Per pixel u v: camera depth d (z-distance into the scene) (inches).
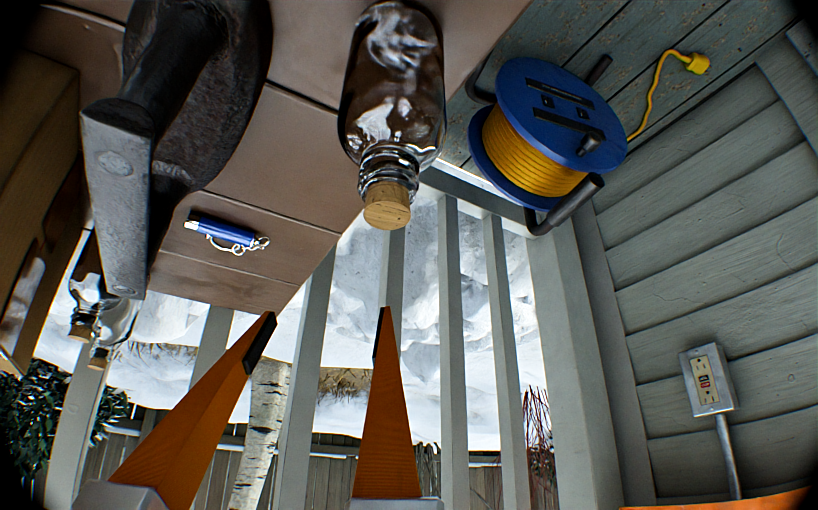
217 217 11.72
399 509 3.27
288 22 6.62
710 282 27.67
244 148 9.27
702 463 24.51
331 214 11.53
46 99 6.52
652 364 30.00
